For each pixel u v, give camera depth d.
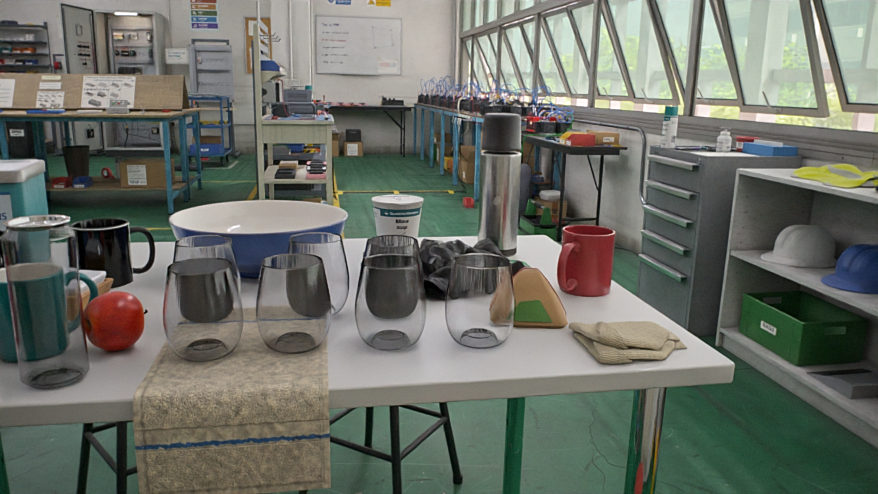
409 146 10.536
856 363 2.430
